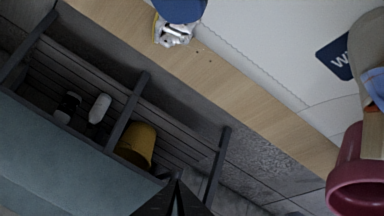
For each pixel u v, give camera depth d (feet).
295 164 6.893
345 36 1.371
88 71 5.503
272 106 1.837
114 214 4.567
